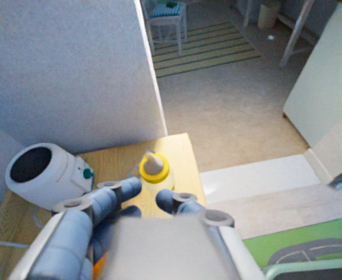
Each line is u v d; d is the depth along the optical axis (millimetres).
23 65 331
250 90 1833
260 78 1918
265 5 2409
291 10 2355
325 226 1068
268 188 1243
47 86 371
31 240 394
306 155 1313
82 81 372
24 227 413
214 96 1856
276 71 1948
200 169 1401
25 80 354
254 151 1426
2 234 371
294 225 1098
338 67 993
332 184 1204
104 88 393
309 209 1137
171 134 1643
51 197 350
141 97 426
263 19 2396
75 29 297
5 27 281
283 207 1164
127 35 314
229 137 1536
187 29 2821
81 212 82
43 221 415
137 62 356
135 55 344
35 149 378
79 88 384
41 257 51
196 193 403
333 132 1073
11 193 410
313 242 1031
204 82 2009
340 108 1027
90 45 319
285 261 999
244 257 68
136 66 362
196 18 3010
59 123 456
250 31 2517
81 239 67
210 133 1589
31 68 337
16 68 333
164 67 2284
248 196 1234
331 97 1069
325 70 1073
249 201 1214
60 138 500
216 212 103
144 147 498
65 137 500
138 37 320
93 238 100
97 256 96
